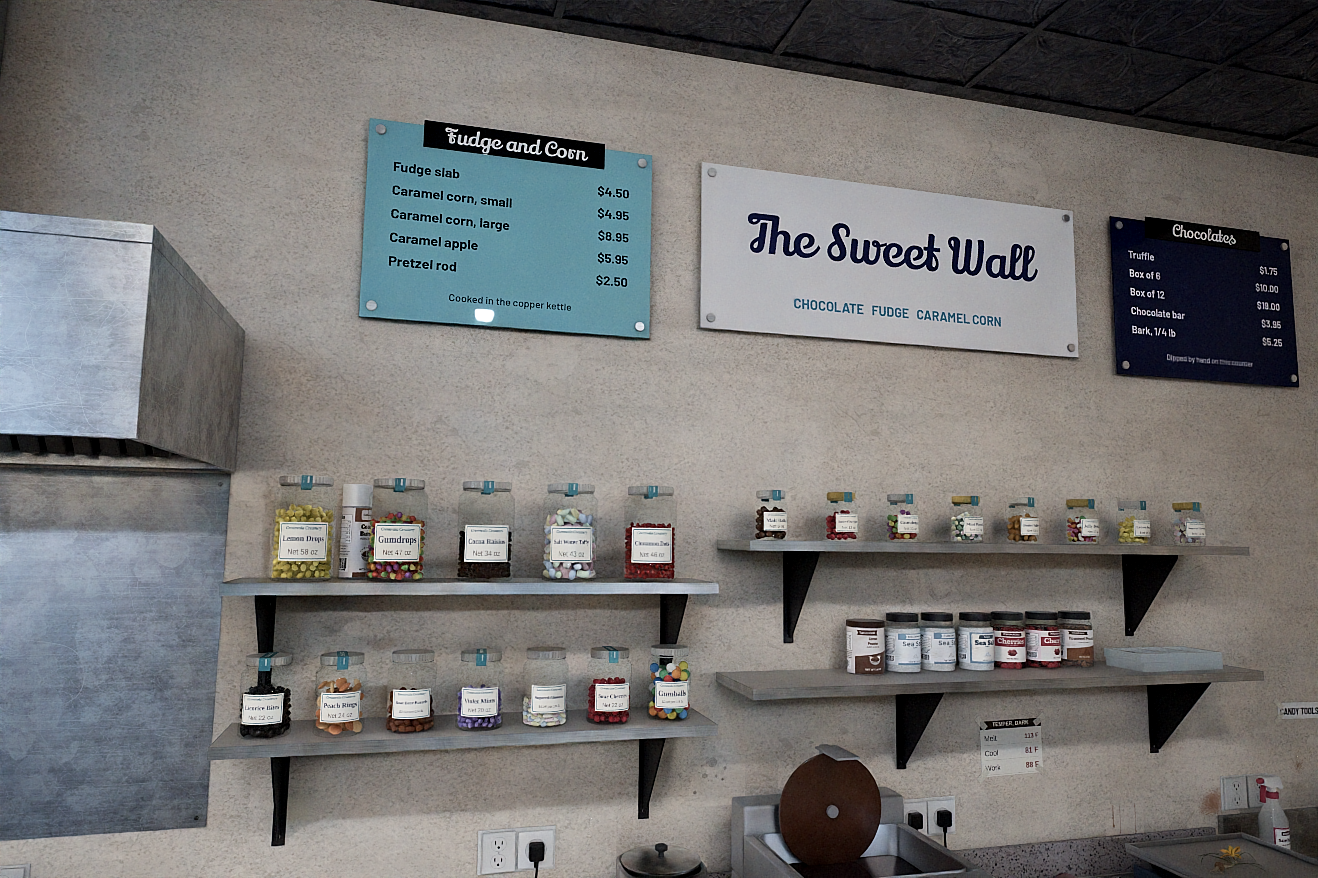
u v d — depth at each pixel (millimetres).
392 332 2138
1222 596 2722
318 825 1978
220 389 1823
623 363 2286
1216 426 2787
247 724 1787
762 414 2375
